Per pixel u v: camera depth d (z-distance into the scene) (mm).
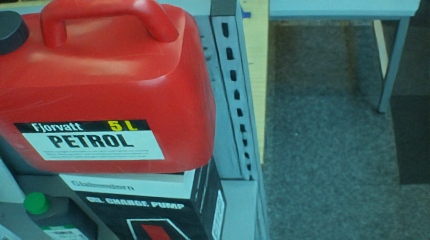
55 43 489
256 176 1005
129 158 582
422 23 2547
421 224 1898
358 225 1930
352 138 2173
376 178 2044
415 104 2244
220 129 861
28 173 1087
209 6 630
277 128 2246
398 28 1740
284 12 1708
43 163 609
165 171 610
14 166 1061
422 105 2236
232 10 617
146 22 460
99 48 486
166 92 474
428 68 2362
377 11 1664
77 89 474
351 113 2252
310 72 2419
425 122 2180
